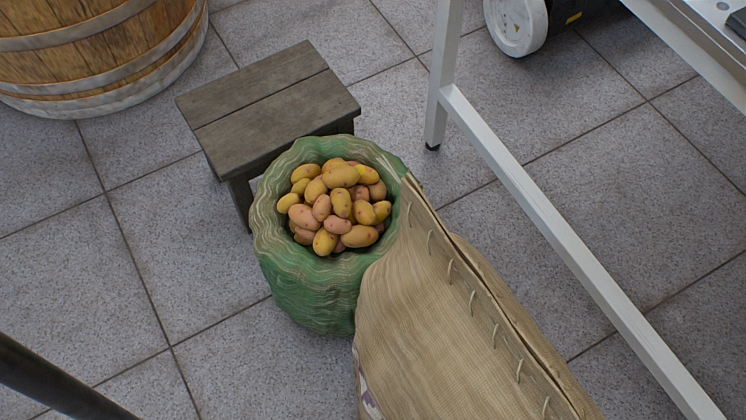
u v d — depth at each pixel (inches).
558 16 56.22
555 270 49.07
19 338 46.47
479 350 24.85
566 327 46.71
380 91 58.40
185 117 44.50
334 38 61.88
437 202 52.26
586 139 55.49
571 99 57.81
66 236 50.79
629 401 43.95
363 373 31.63
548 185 53.07
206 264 49.47
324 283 36.77
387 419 30.42
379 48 61.17
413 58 60.49
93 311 47.52
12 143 55.55
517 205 52.08
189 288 48.44
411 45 61.36
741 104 23.59
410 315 27.30
